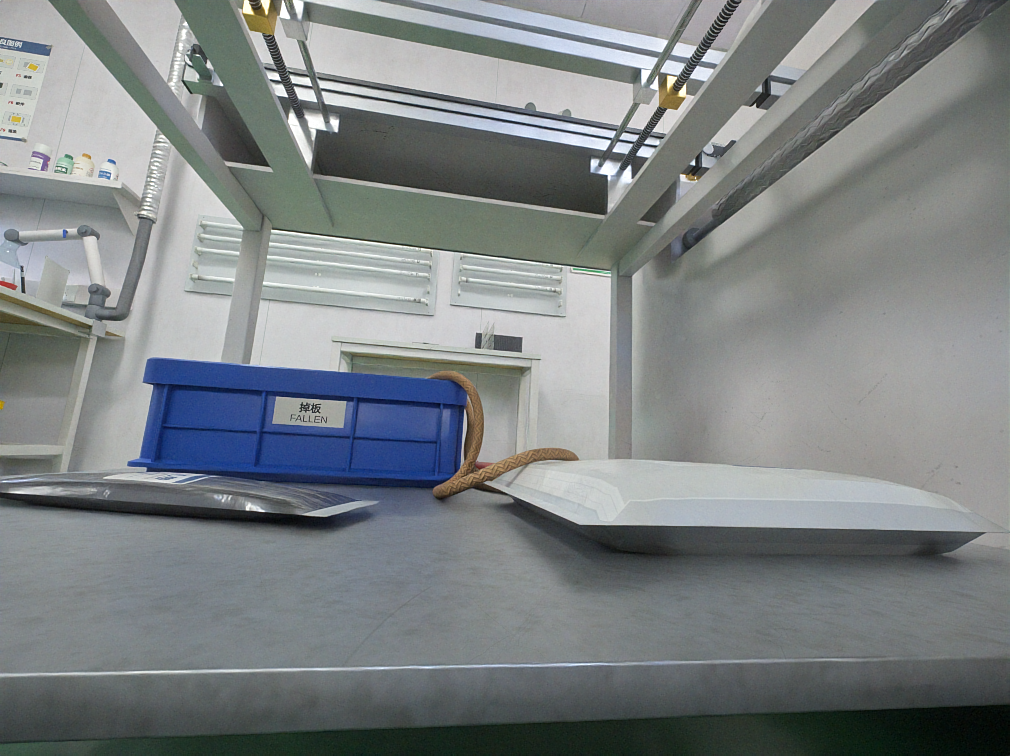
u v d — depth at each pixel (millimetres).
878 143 518
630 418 977
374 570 159
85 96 2382
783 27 457
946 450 424
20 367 2123
